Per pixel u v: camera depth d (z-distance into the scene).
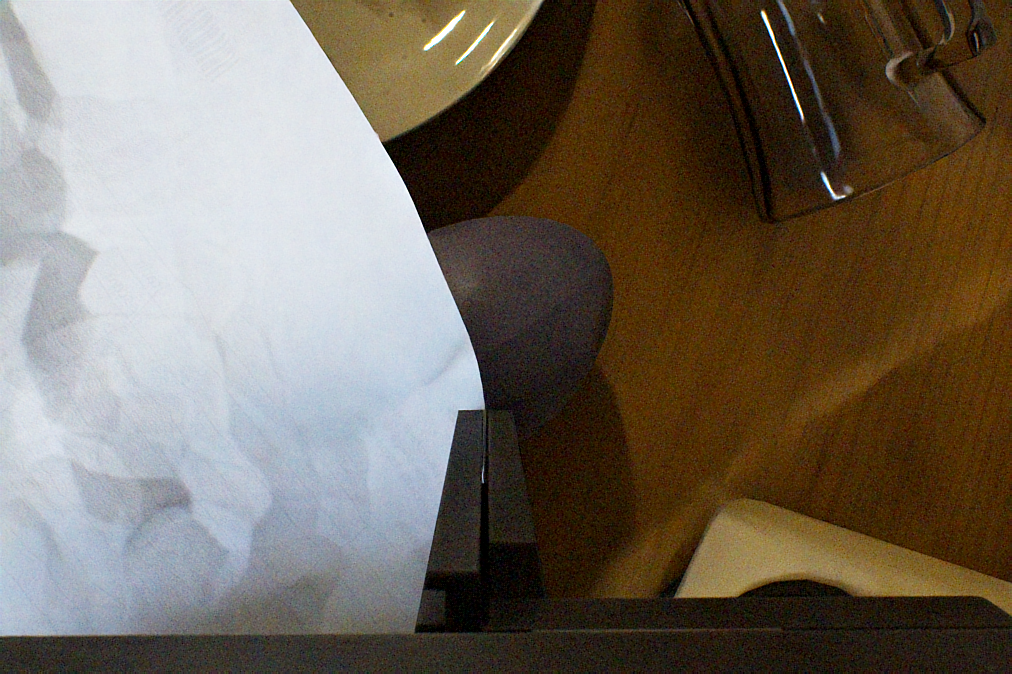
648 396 0.266
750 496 0.276
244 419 0.191
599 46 0.261
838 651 0.063
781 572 0.214
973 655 0.063
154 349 0.191
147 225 0.191
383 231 0.169
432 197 0.247
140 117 0.193
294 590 0.193
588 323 0.207
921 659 0.062
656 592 0.267
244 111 0.188
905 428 0.293
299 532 0.192
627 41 0.264
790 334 0.280
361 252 0.174
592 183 0.261
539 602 0.081
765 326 0.278
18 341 0.188
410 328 0.170
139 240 0.191
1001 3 0.305
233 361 0.190
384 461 0.185
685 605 0.080
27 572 0.188
